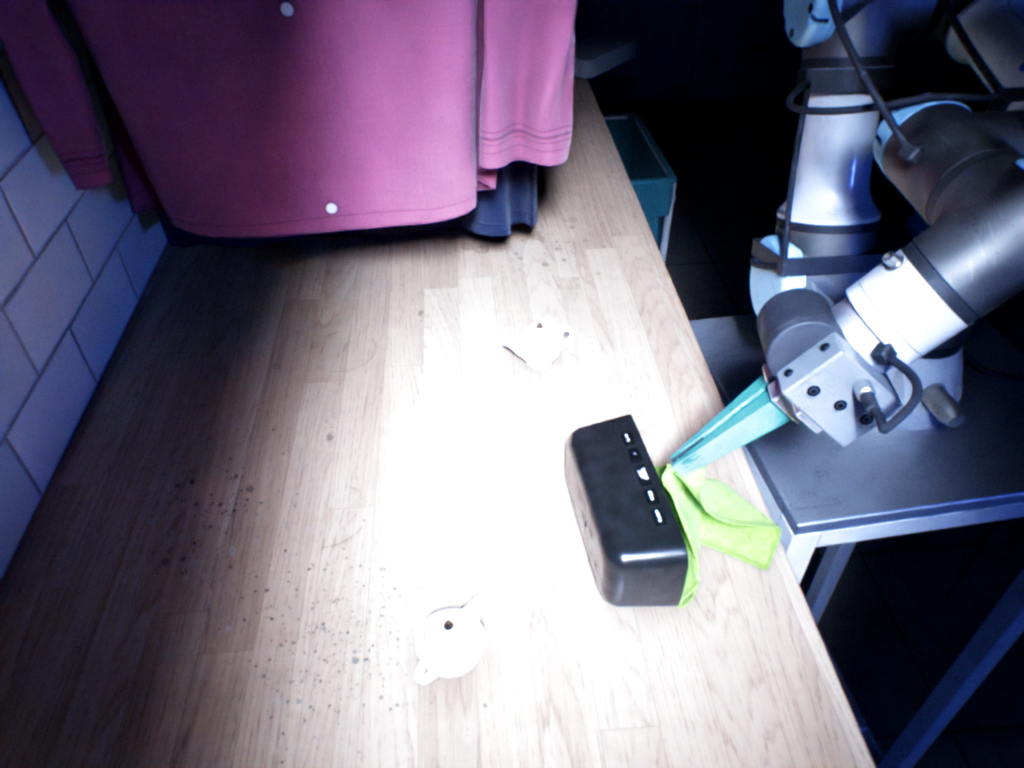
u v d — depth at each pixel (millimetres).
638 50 3491
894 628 1598
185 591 622
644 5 3365
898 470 754
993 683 1505
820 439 787
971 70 3661
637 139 1832
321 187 750
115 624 600
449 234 1036
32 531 669
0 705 552
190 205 734
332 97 690
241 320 897
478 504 685
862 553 1740
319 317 899
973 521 751
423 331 876
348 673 567
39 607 612
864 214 675
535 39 675
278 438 751
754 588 617
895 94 3748
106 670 571
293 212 758
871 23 618
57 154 682
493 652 578
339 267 979
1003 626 928
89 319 804
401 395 795
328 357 843
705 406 777
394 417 771
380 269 974
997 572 1696
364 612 605
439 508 683
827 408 489
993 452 770
